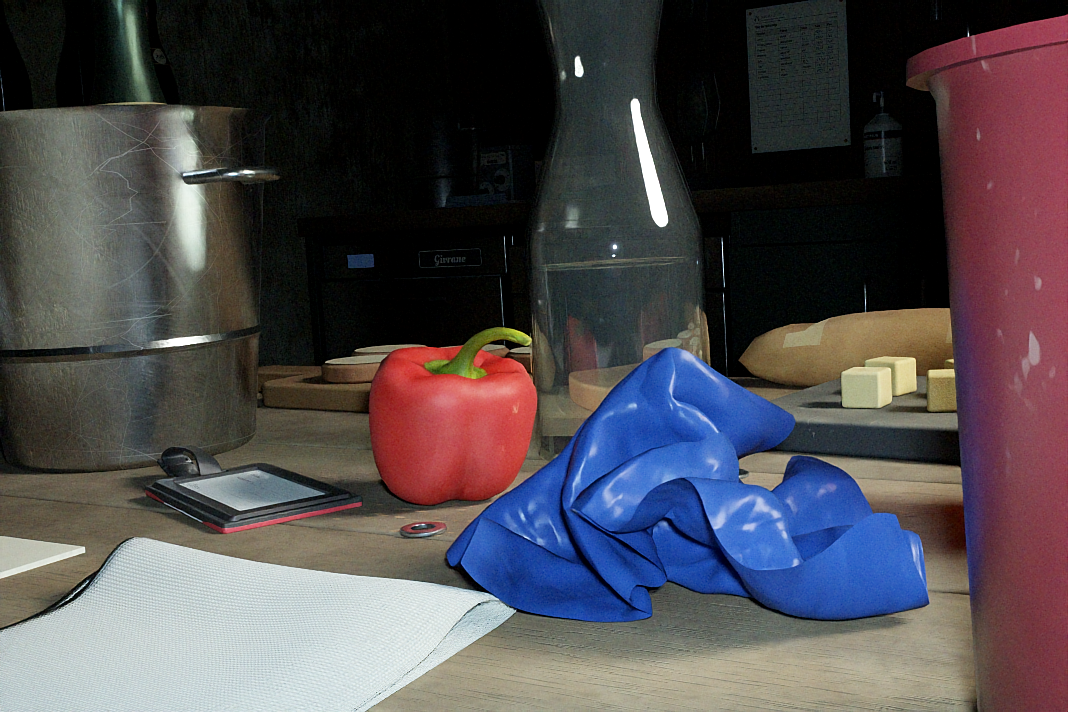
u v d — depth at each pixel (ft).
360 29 9.489
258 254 2.593
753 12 8.899
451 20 10.256
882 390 2.209
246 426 2.580
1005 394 0.782
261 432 2.755
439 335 8.374
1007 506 0.796
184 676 1.209
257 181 2.446
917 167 8.449
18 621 1.467
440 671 1.218
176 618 1.378
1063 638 0.759
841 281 6.861
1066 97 0.701
